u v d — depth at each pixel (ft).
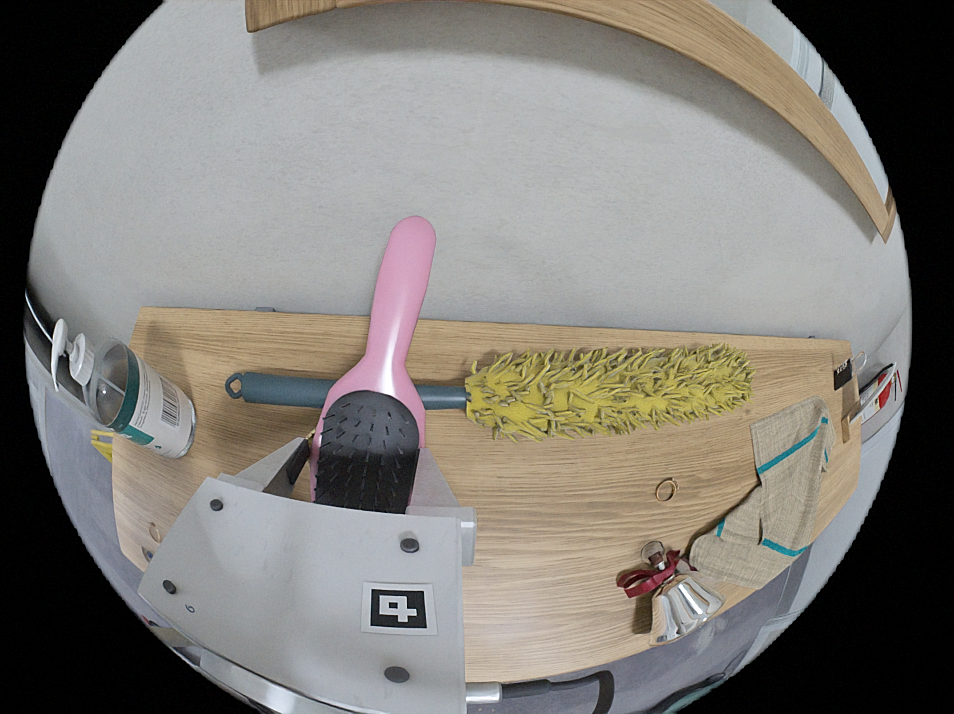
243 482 0.426
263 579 0.237
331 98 0.513
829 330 1.225
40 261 0.547
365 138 0.602
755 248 0.790
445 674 0.167
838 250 0.680
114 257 0.798
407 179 0.699
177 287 1.010
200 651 1.310
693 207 0.706
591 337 1.072
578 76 0.475
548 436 0.865
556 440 0.918
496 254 0.908
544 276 0.982
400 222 0.680
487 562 0.752
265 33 0.352
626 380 0.857
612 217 0.771
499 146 0.625
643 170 0.640
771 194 0.602
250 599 0.203
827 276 0.824
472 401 0.850
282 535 0.309
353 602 0.241
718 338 1.109
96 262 0.793
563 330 1.077
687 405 0.873
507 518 0.813
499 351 1.030
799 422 0.944
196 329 0.980
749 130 0.470
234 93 0.450
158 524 0.627
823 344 1.160
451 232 0.840
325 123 0.561
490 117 0.568
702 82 0.416
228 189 0.668
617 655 0.572
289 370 0.953
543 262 0.930
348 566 0.287
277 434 0.862
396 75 0.486
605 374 0.881
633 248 0.859
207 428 0.834
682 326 1.210
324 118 0.550
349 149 0.622
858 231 0.546
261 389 0.786
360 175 0.683
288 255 0.901
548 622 0.661
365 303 1.115
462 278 0.999
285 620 0.194
